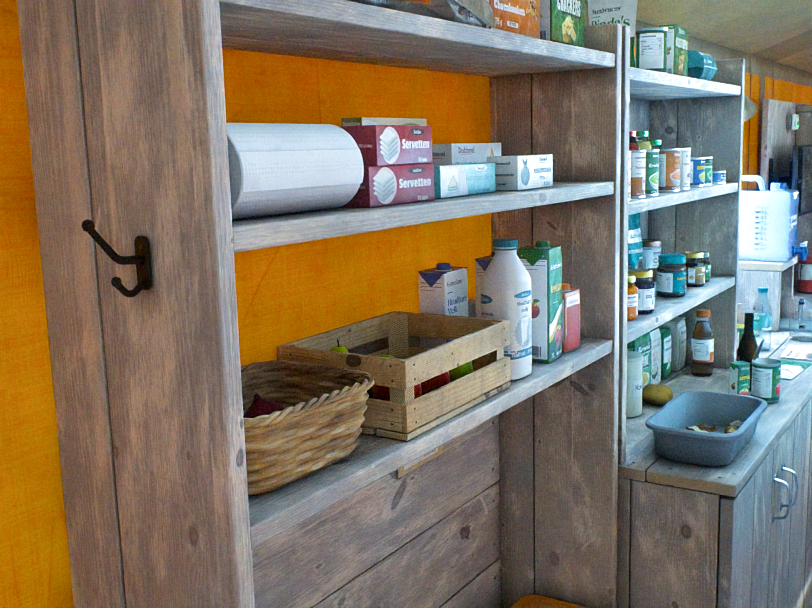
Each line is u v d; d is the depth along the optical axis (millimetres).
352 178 1170
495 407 1519
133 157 995
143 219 1002
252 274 1504
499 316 1623
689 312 2936
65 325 1105
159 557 1075
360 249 1759
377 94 1766
